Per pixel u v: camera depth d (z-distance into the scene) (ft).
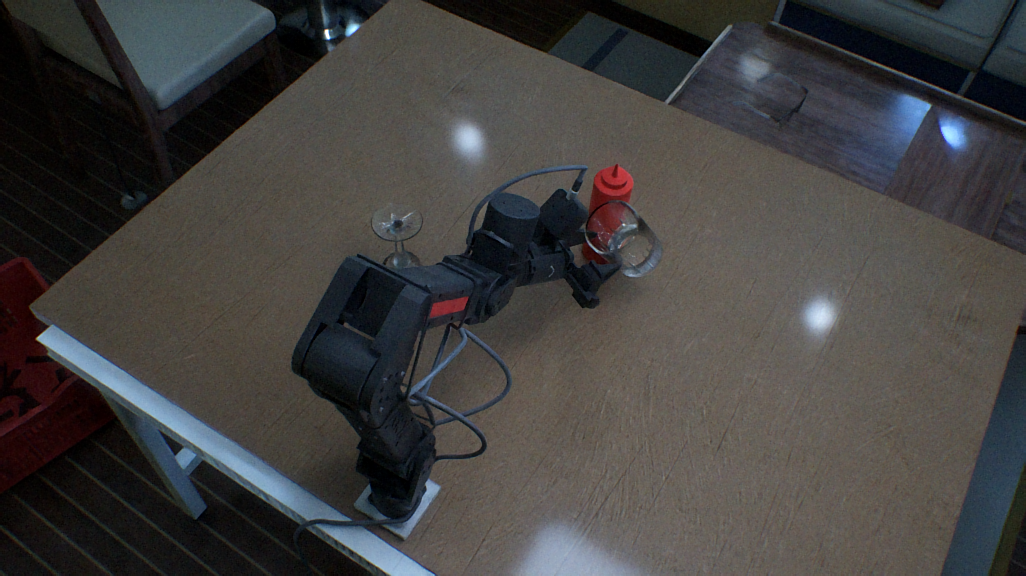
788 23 8.584
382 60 5.200
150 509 6.238
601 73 9.221
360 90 5.035
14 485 6.313
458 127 4.877
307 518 3.510
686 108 6.537
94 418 6.520
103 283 4.160
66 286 4.142
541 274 3.471
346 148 4.751
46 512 6.200
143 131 6.803
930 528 3.559
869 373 3.995
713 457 3.717
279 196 4.527
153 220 4.403
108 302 4.095
